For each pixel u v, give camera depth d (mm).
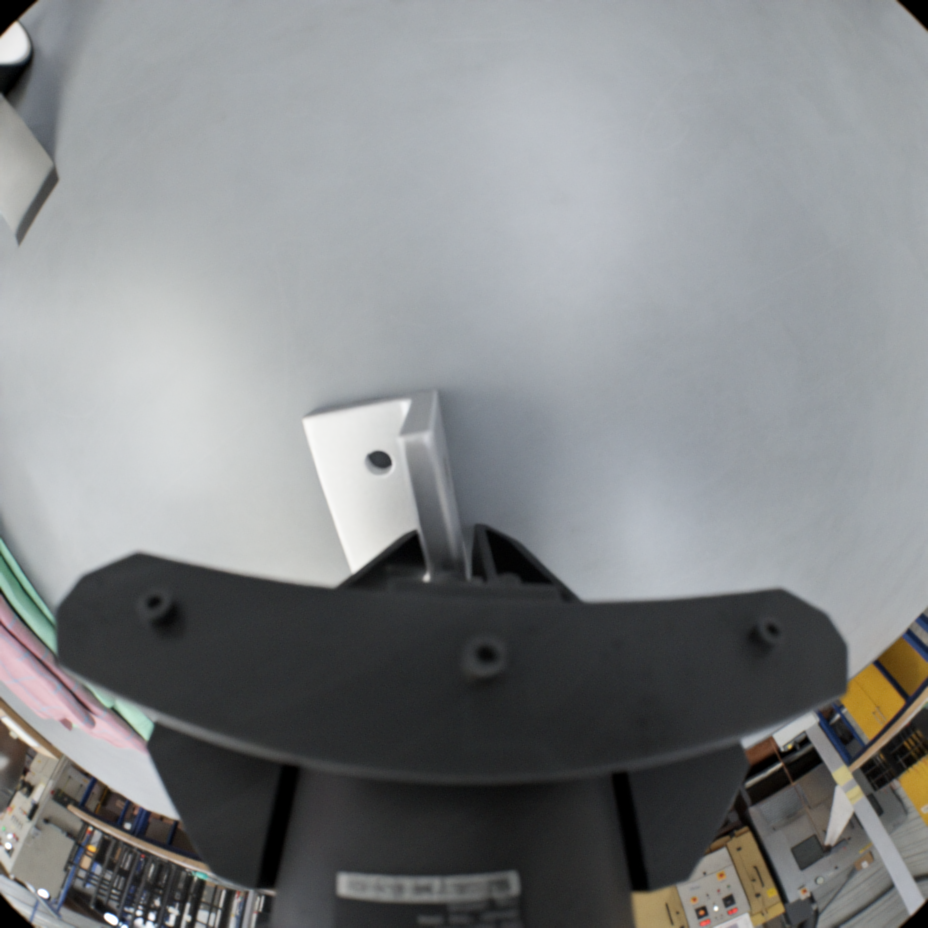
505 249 91
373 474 108
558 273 94
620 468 120
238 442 108
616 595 144
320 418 100
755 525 136
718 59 61
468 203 86
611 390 109
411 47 64
